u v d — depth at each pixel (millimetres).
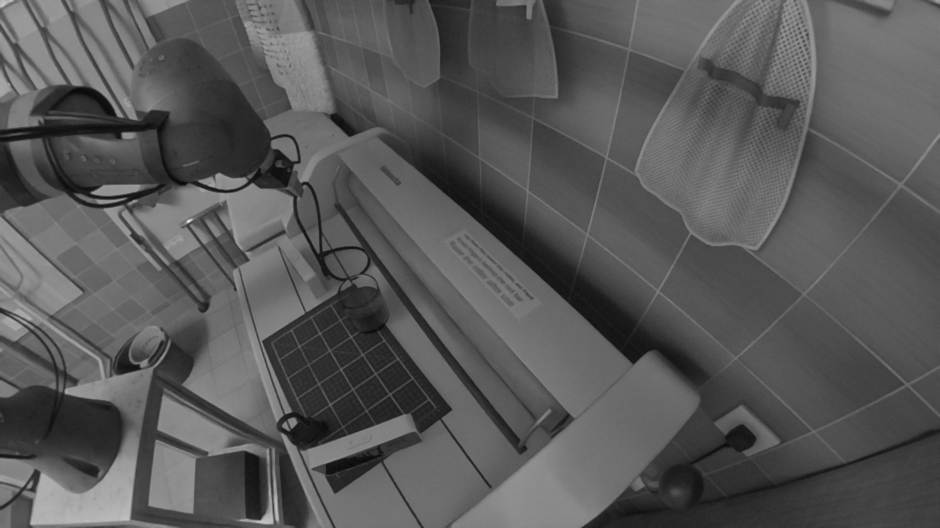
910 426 209
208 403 893
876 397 240
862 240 215
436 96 736
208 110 314
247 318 709
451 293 595
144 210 1351
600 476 336
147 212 1367
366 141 830
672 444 615
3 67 628
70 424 482
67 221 1117
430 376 610
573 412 395
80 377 1524
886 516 176
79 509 471
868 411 251
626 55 338
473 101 634
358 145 822
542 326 473
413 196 670
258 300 740
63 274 1204
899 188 172
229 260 1772
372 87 1021
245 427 1057
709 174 282
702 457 504
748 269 339
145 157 288
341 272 777
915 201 164
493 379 600
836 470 292
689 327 459
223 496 982
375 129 850
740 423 426
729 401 442
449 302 597
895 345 211
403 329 674
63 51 767
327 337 667
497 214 785
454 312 591
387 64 850
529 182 626
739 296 364
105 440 546
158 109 286
